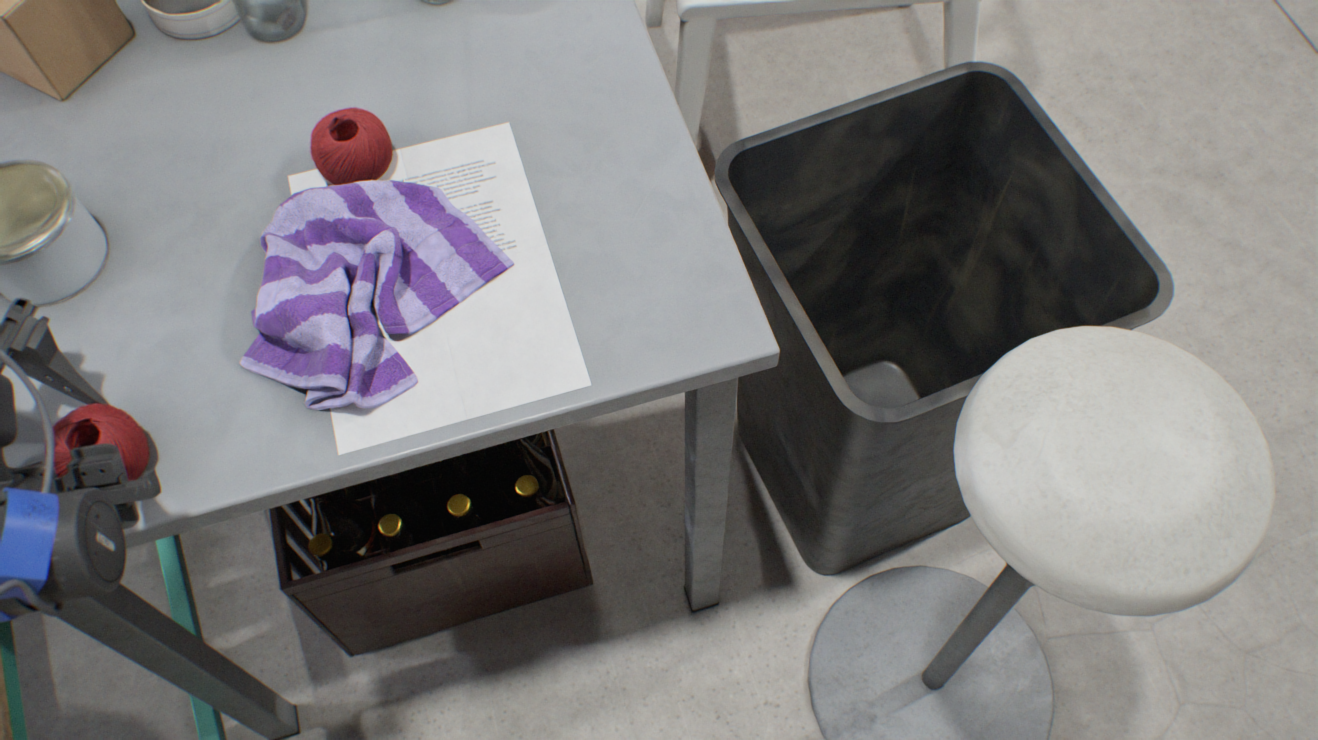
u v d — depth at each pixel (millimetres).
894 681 1493
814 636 1552
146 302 938
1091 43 2086
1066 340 888
